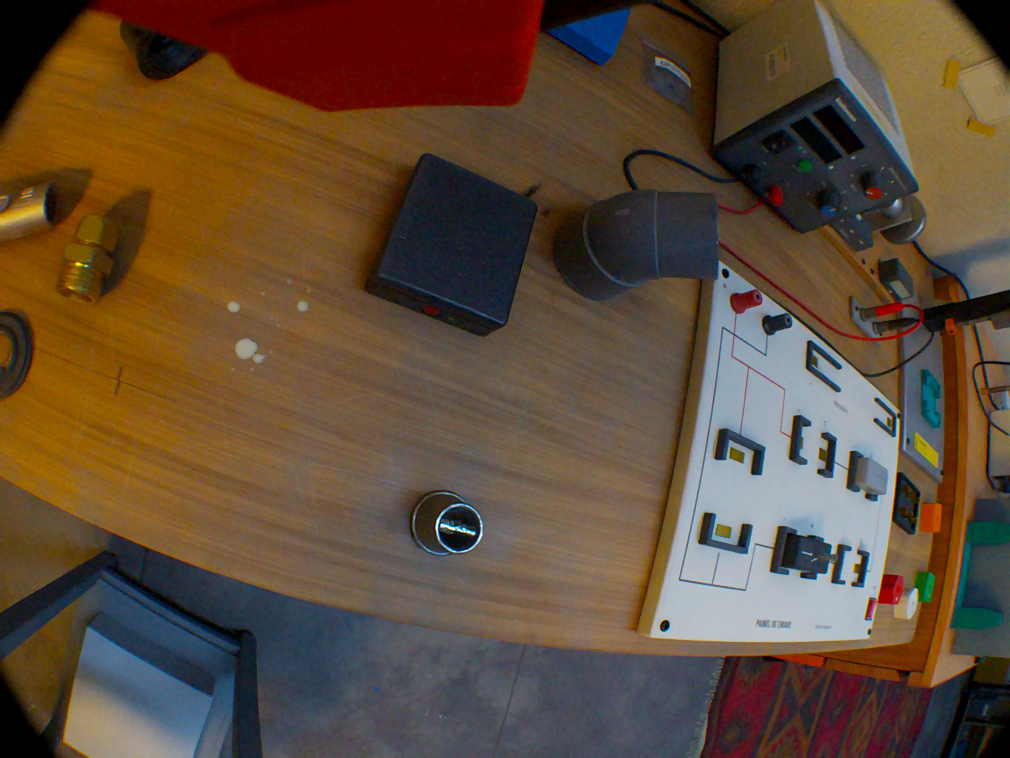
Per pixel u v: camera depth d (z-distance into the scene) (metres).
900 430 0.533
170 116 0.214
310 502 0.238
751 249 0.418
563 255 0.310
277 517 0.230
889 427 0.492
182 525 0.207
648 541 0.328
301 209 0.250
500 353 0.294
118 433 0.196
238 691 0.638
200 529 0.211
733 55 0.418
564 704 1.276
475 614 0.270
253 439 0.229
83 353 0.189
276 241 0.242
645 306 0.349
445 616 0.262
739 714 1.588
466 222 0.265
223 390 0.224
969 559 0.577
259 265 0.237
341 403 0.251
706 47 0.450
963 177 0.515
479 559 0.275
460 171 0.267
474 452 0.281
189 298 0.219
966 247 0.642
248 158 0.237
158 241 0.212
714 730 1.523
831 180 0.371
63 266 0.172
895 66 0.417
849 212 0.396
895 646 0.597
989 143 0.429
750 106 0.370
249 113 0.237
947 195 0.566
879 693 2.202
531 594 0.286
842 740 1.988
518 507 0.289
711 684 1.534
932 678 0.509
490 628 0.273
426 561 0.261
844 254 0.507
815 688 1.841
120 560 0.834
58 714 0.574
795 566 0.348
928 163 0.533
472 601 0.270
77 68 0.179
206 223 0.225
